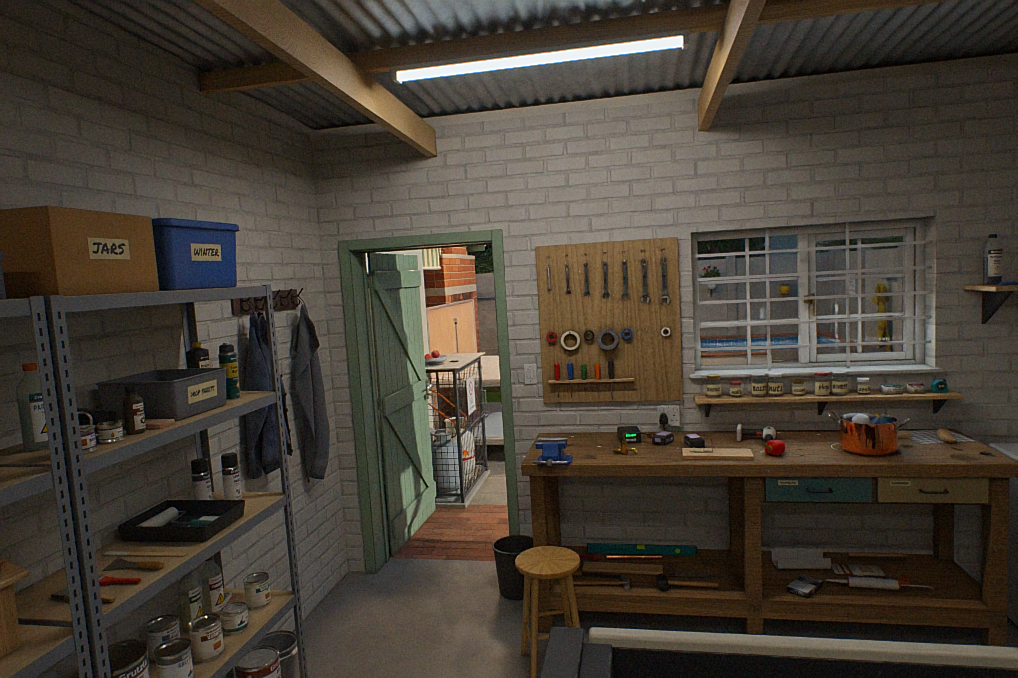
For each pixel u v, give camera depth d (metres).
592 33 2.589
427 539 4.671
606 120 3.598
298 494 3.642
